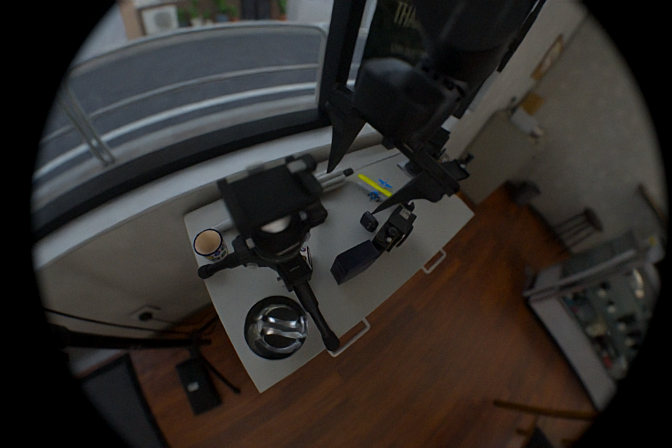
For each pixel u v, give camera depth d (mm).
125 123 1491
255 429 615
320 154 533
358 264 299
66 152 1115
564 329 993
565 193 1618
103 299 349
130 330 529
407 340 977
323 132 540
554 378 951
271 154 449
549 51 914
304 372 800
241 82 2297
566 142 1435
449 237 489
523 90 1308
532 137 1216
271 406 687
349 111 180
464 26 74
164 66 2315
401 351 939
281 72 2684
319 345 300
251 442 578
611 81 871
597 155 1230
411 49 530
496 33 69
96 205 270
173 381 623
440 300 1144
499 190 2006
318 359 845
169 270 475
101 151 1244
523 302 1264
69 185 889
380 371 867
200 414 576
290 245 192
